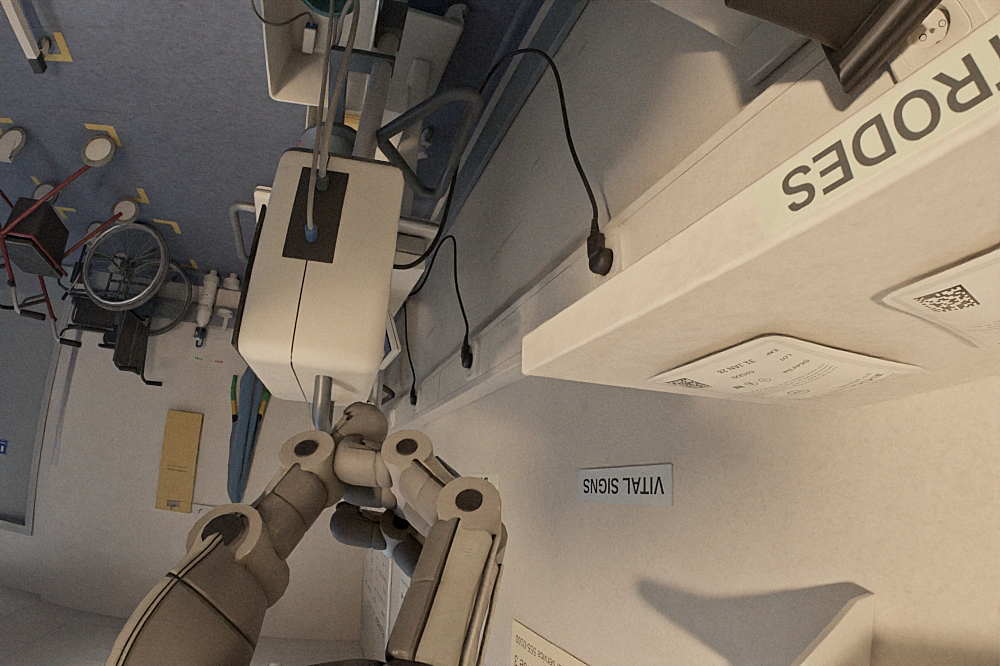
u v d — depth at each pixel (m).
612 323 0.184
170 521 2.917
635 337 0.193
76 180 2.149
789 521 0.380
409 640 0.092
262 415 3.331
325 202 0.465
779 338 0.161
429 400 1.570
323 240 0.454
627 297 0.177
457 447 1.412
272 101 1.737
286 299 0.430
